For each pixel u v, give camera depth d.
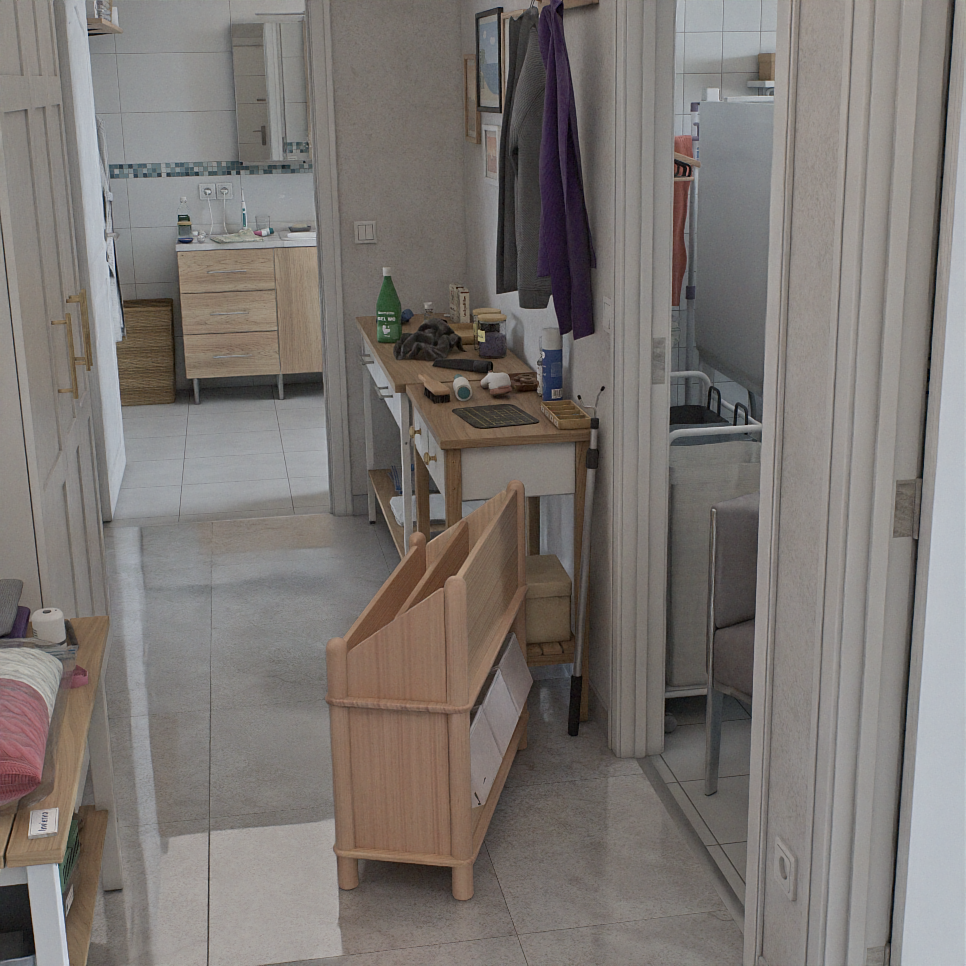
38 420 3.030
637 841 3.216
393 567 5.041
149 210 7.719
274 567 5.063
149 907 2.994
